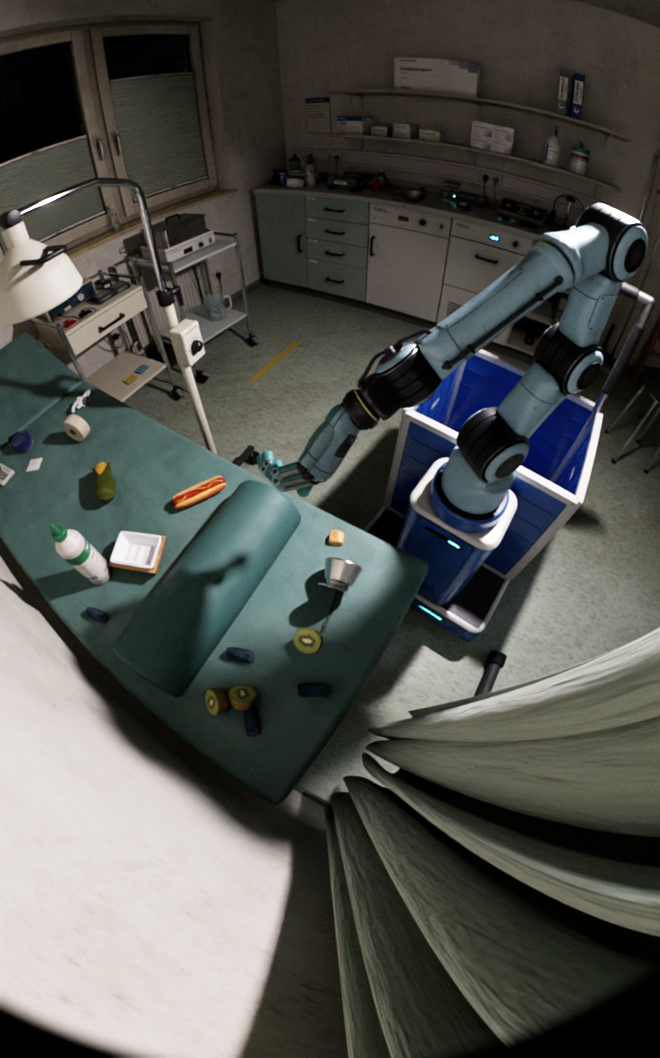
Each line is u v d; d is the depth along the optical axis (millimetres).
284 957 114
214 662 693
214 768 654
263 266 2992
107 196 1797
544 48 1141
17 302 554
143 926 101
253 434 1982
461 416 1498
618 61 911
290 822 545
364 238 2346
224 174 2372
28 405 1267
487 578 1204
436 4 1236
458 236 1982
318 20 1654
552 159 1529
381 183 2344
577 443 1166
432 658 1195
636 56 801
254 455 1815
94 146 1546
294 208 2455
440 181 2238
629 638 1094
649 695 90
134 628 660
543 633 1193
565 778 112
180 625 664
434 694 1105
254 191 2490
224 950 105
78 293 1558
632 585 1246
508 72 1404
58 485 1020
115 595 793
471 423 744
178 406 2167
